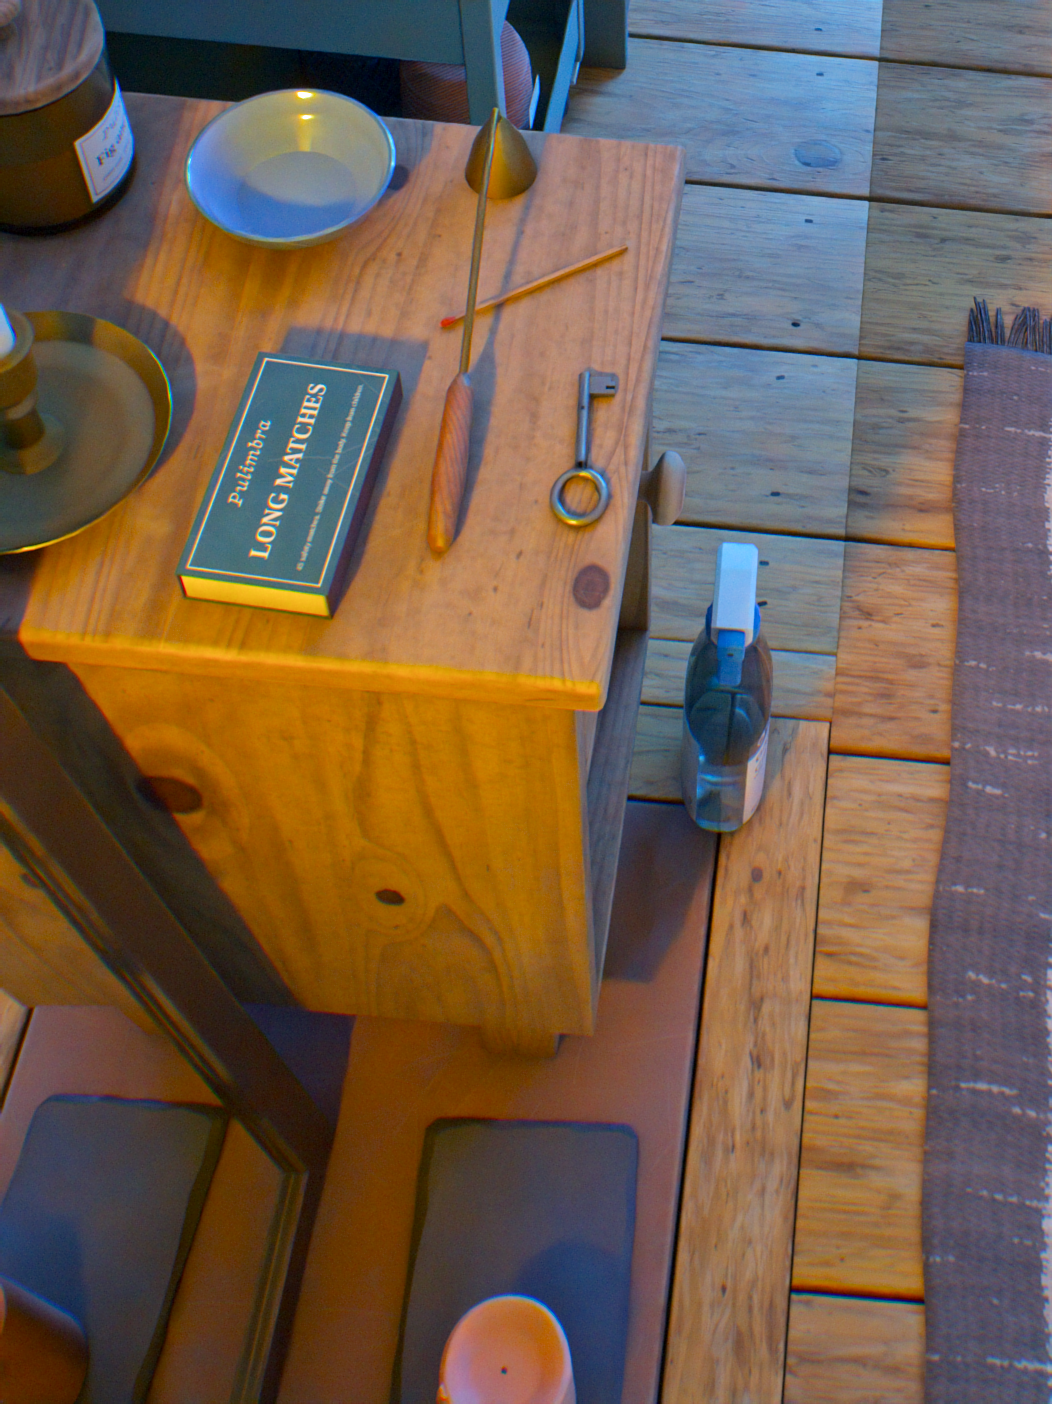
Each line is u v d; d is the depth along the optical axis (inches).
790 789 54.58
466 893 40.36
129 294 36.64
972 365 63.92
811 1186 48.14
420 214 38.32
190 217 37.89
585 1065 49.57
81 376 35.28
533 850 38.56
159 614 32.56
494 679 32.28
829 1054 50.15
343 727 35.14
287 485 33.37
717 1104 49.19
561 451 35.09
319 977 44.50
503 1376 41.59
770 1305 46.42
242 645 32.30
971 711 56.13
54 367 35.36
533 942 42.10
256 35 49.91
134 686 34.49
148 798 37.93
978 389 63.26
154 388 34.91
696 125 70.14
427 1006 45.43
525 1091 49.08
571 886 39.74
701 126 70.12
